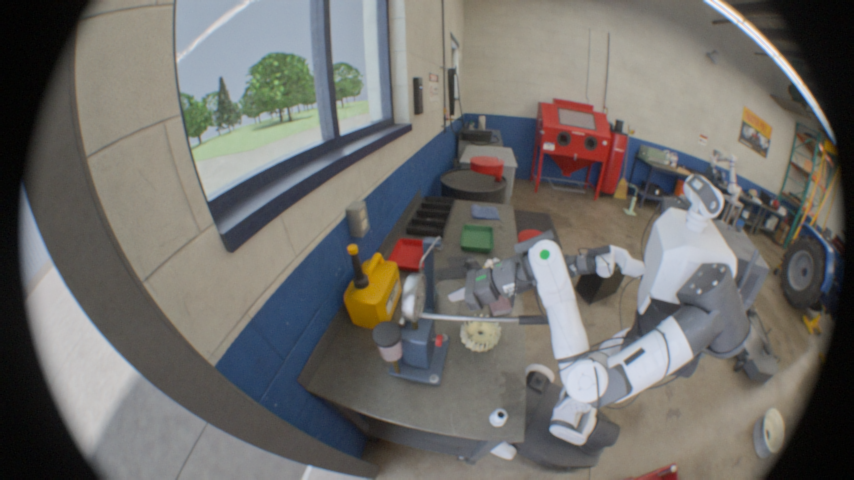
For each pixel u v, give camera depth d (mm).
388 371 658
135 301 125
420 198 1720
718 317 186
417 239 1285
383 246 1154
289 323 554
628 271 724
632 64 2715
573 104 3279
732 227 305
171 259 245
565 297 418
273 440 311
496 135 3561
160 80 163
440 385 633
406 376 643
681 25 1792
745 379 652
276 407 466
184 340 187
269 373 463
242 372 380
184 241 270
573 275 941
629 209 3334
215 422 200
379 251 1112
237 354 375
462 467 929
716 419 591
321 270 695
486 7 2936
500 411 511
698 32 1658
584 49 2898
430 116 1781
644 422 888
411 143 1416
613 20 2393
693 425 678
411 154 1443
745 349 770
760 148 1959
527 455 884
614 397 271
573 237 2767
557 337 405
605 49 2762
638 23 2221
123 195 151
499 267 520
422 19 1251
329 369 665
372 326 794
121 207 149
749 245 234
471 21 3140
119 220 147
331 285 755
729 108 2098
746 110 1824
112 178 128
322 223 682
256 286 445
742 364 722
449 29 2114
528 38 3086
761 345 669
